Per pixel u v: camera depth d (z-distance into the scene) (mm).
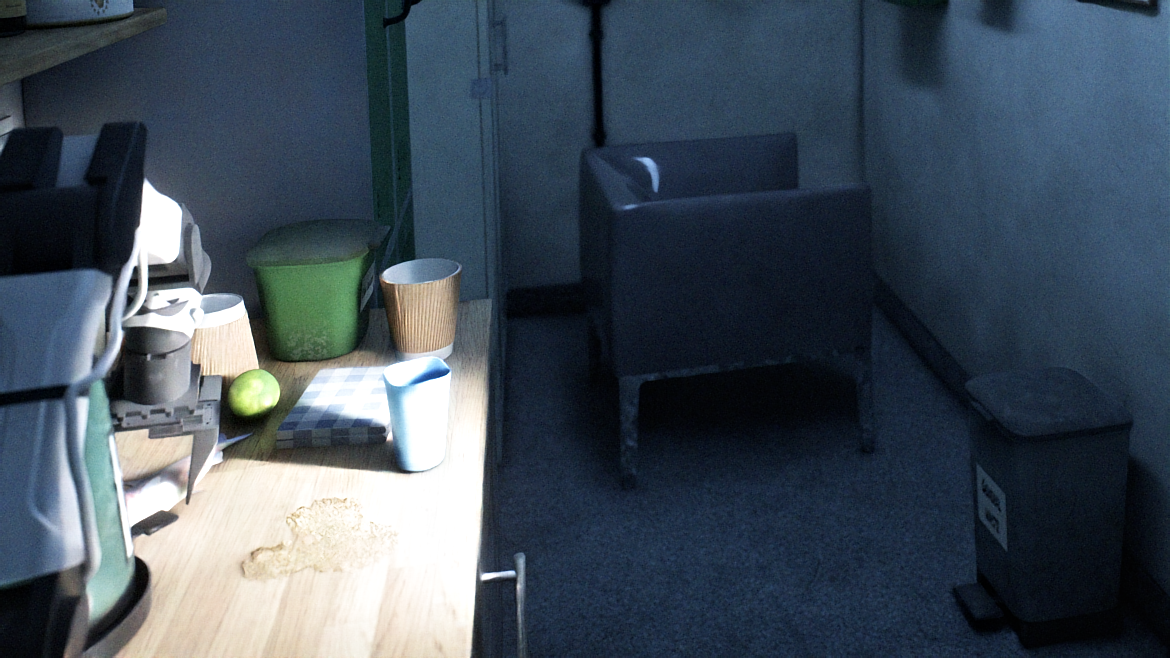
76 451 820
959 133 3380
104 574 966
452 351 1549
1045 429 2296
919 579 2581
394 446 1239
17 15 1293
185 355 1158
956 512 2848
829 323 3068
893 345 3858
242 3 1678
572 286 4191
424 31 2945
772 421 3332
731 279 2980
